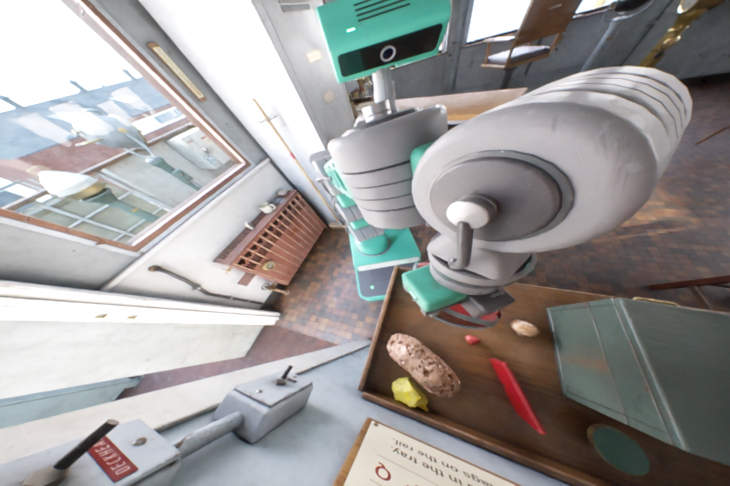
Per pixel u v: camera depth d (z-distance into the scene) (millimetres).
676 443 181
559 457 279
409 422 307
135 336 788
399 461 202
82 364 672
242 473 157
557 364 342
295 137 1069
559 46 2231
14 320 544
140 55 701
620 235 1331
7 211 532
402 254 749
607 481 258
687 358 211
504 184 55
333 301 1471
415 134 86
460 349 391
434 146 64
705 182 1458
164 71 763
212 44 736
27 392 583
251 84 847
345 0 245
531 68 2439
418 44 274
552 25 1699
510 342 381
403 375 382
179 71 801
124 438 127
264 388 237
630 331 239
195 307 914
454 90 2808
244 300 1288
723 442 173
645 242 1265
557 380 331
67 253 636
